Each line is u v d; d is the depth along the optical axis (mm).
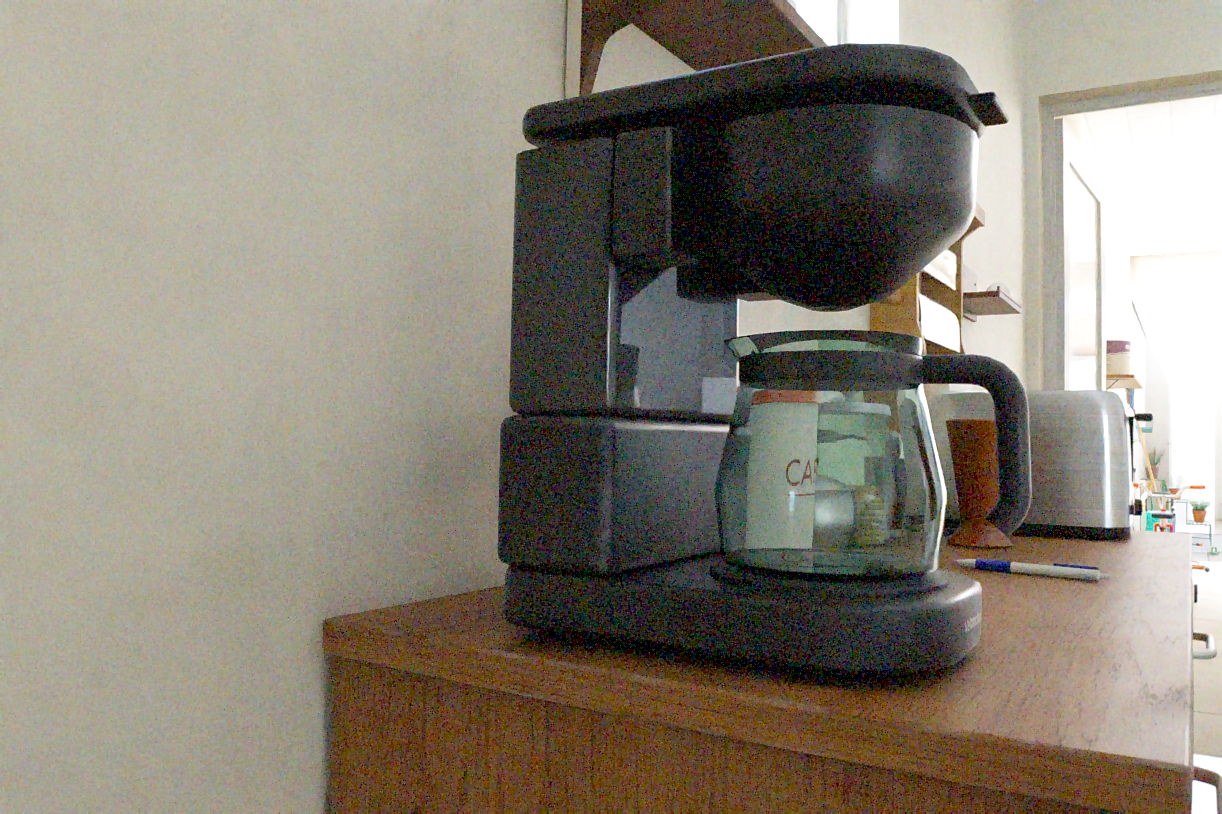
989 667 484
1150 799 338
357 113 620
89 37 466
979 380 506
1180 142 5167
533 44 784
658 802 459
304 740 582
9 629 434
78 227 463
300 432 581
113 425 479
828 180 463
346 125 612
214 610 528
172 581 506
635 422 533
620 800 470
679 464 575
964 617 470
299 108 579
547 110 539
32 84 442
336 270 605
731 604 464
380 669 563
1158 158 5471
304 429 583
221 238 533
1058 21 3037
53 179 452
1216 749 2941
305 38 583
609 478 510
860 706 409
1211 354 10598
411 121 663
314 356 590
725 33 904
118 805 478
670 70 950
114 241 479
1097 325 3790
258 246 554
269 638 560
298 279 579
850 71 447
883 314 1560
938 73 452
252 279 551
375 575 634
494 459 741
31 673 442
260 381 556
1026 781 361
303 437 583
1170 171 5719
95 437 470
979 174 2397
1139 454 9744
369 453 629
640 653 505
